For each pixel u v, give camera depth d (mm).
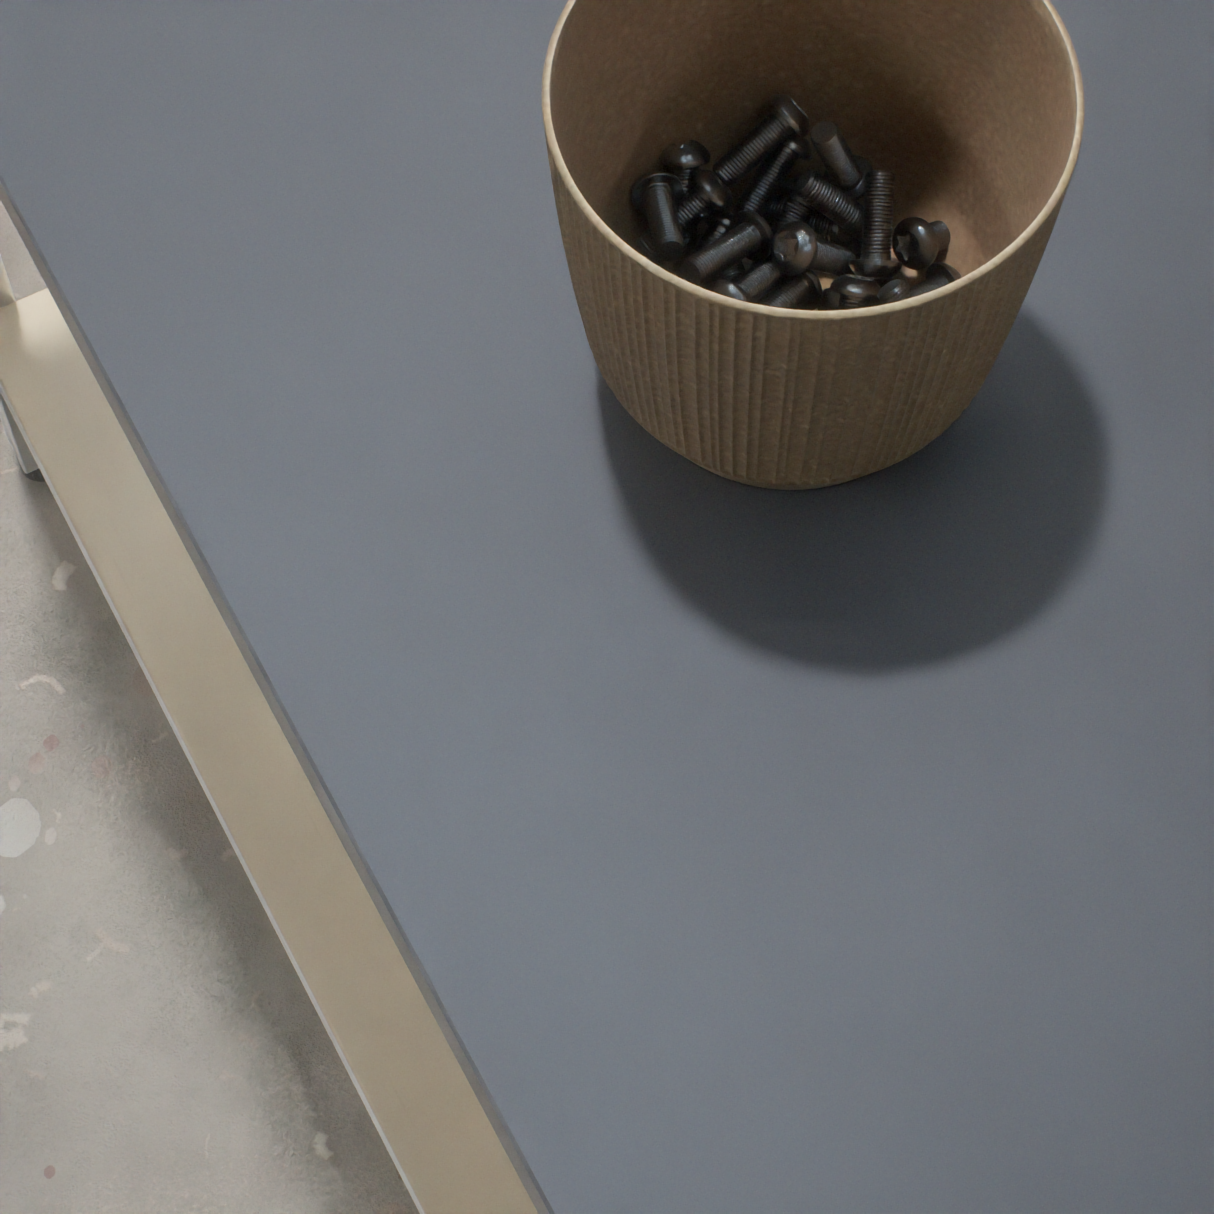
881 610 1069
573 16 999
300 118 1177
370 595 1072
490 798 1033
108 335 1127
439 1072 1677
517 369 1120
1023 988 999
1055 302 1134
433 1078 1675
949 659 1060
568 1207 963
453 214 1154
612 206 1103
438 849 1024
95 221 1153
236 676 1799
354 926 1720
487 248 1147
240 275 1141
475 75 1188
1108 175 1163
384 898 1016
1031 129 1035
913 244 1108
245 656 1088
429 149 1170
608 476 1097
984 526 1086
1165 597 1072
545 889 1017
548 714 1049
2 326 1923
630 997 998
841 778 1037
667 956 1005
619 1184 966
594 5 1013
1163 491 1093
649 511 1089
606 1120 977
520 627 1066
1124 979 1000
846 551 1081
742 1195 964
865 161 1121
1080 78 979
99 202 1157
